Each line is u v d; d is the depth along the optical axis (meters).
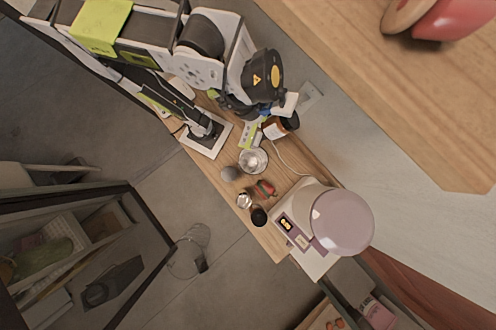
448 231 0.319
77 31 0.157
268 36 0.359
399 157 0.296
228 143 0.596
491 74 0.104
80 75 1.554
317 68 0.310
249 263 1.307
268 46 0.381
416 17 0.089
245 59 0.166
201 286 1.276
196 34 0.136
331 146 0.447
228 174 0.493
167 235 1.309
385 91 0.102
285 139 0.601
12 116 1.481
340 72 0.113
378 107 0.108
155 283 1.276
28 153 1.428
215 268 1.298
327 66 0.119
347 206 0.345
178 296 1.263
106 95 1.524
